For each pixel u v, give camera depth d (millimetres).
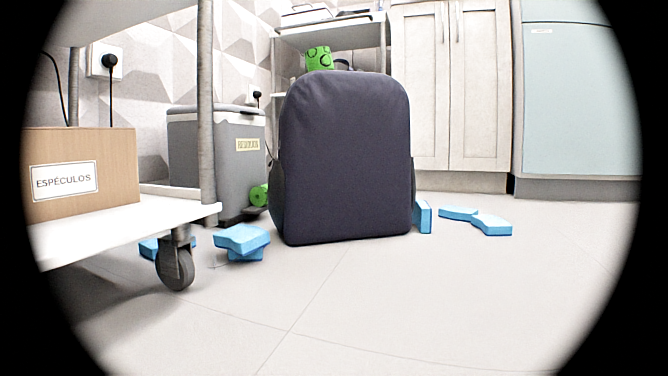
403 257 530
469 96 1084
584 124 857
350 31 1343
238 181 743
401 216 633
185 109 710
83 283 389
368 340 303
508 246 560
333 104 565
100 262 473
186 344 286
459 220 753
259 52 1342
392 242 609
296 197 567
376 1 1643
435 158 1141
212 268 482
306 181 565
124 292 381
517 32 956
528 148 930
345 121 573
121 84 694
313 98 555
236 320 337
